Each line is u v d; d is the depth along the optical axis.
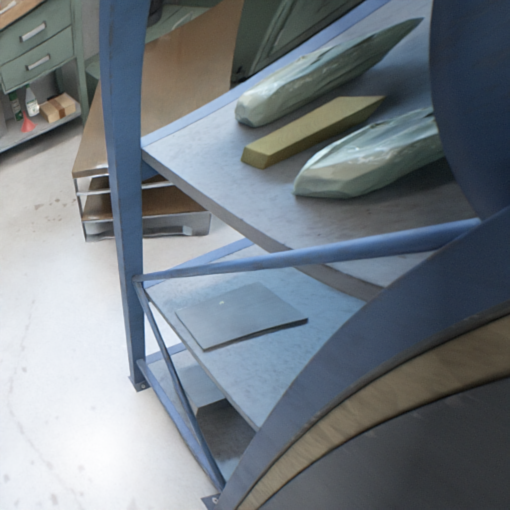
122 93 0.543
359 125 0.484
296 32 2.220
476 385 0.263
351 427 0.341
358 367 0.337
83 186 2.242
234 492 0.772
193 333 0.787
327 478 0.406
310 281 0.794
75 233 1.979
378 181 0.404
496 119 0.255
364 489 0.375
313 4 2.170
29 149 2.795
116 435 1.226
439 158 0.424
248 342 0.744
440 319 0.281
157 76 1.864
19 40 2.070
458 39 0.256
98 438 1.239
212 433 1.037
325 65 0.511
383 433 0.317
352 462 0.362
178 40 1.998
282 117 0.542
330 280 0.381
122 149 0.608
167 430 1.186
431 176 0.414
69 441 1.263
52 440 1.285
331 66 0.510
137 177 0.656
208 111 0.621
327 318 0.738
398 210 0.398
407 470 0.326
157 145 0.609
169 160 0.572
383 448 0.327
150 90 1.804
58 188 2.319
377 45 0.511
